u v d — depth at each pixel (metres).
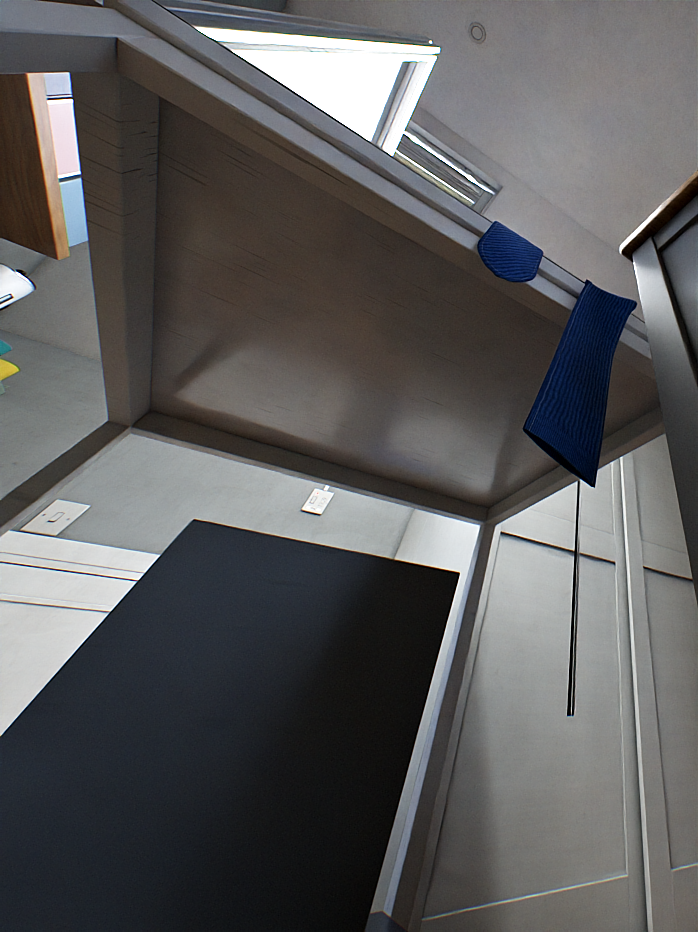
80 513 1.092
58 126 0.879
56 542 1.033
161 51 0.299
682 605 1.364
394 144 0.991
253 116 0.319
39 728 0.222
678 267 0.401
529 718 0.885
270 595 0.316
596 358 0.401
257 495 1.373
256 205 0.410
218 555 0.312
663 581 1.379
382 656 0.336
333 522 1.466
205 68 0.319
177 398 0.658
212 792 0.244
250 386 0.632
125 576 1.069
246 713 0.271
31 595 0.959
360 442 0.755
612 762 0.935
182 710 0.256
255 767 0.260
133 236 0.408
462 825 0.713
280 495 1.415
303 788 0.266
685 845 0.899
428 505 0.887
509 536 1.140
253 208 0.412
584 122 1.770
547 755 0.862
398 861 0.554
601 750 0.937
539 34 1.546
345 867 0.257
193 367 0.599
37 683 0.893
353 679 0.316
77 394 1.246
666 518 1.615
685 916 0.810
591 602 1.174
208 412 0.687
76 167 0.968
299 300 0.502
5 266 1.011
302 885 0.243
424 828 0.577
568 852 0.782
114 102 0.310
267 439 0.751
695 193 0.454
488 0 1.476
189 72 0.304
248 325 0.534
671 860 0.863
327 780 0.275
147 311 0.506
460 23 1.525
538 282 0.452
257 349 0.569
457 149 1.815
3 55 0.233
